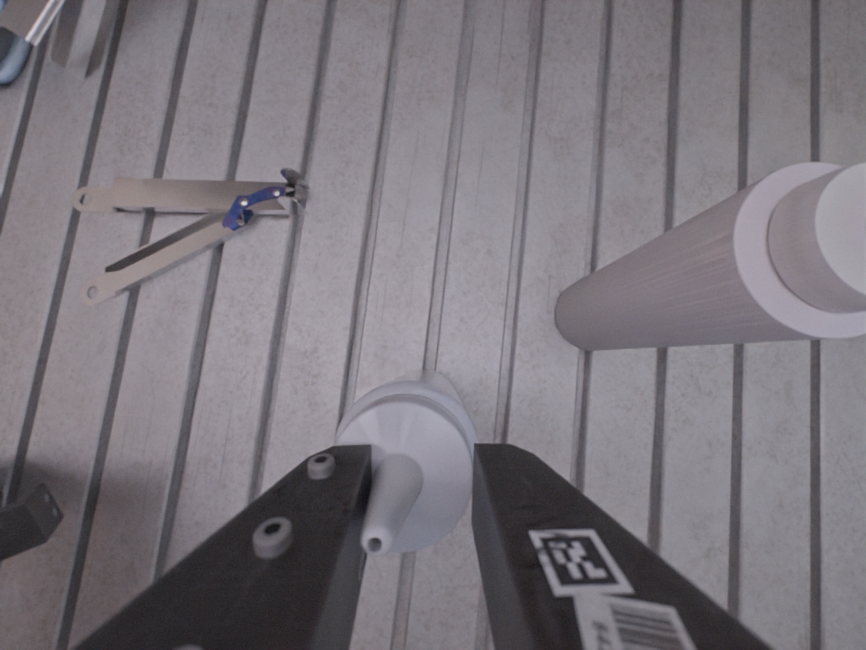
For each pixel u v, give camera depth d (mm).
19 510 174
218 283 263
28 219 268
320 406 254
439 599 241
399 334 260
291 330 260
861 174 89
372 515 66
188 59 282
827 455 252
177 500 259
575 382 256
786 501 248
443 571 243
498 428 265
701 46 285
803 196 93
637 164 274
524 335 260
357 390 255
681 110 279
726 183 273
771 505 248
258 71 281
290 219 269
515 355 258
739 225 102
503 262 266
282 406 254
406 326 260
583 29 286
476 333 260
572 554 57
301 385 256
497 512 67
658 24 287
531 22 287
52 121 276
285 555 57
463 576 243
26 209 269
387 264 265
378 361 258
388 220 269
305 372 257
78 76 276
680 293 127
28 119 283
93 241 266
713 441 252
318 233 268
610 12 293
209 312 272
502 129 277
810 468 259
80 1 268
